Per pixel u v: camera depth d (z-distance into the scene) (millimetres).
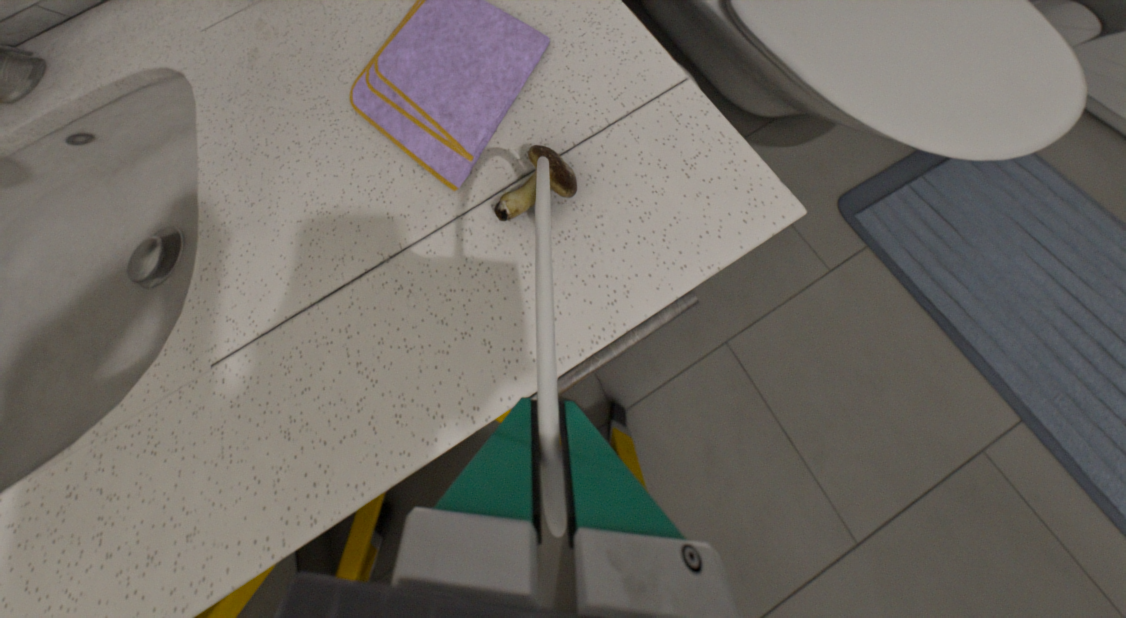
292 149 292
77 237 457
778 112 873
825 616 595
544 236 121
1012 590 574
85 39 407
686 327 796
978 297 726
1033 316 698
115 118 417
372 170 271
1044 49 548
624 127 251
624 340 235
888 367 711
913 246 778
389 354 215
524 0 318
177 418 220
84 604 189
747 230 211
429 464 771
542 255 116
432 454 191
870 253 796
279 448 204
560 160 228
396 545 724
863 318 750
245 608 585
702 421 725
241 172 291
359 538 604
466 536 74
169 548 193
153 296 407
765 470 680
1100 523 587
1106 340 667
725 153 232
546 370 98
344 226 256
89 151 435
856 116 561
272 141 299
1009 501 613
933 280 750
